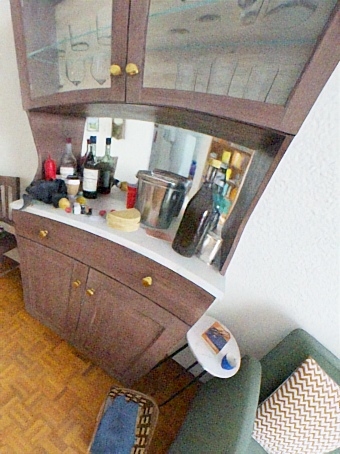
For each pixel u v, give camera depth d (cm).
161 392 100.2
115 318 77.1
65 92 35.7
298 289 26.7
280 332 38.5
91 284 76.4
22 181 112.5
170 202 46.1
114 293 69.4
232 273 51.2
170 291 49.4
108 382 110.6
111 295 72.2
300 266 23.6
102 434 89.9
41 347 132.1
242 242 41.2
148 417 86.4
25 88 41.2
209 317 66.0
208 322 64.5
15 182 107.4
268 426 31.1
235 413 39.7
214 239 36.0
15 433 99.3
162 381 104.3
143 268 53.0
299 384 23.6
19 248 99.5
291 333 31.5
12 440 97.0
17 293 167.3
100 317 84.7
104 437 89.0
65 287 91.7
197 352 57.5
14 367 125.1
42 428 99.5
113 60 19.3
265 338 46.3
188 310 47.2
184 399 93.8
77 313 96.5
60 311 108.1
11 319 150.1
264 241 32.8
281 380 33.6
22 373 121.9
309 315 24.8
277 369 35.2
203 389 74.3
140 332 69.7
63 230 69.2
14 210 82.0
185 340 90.6
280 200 21.0
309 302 23.9
